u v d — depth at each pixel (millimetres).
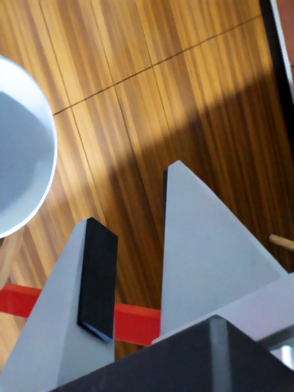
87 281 153
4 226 293
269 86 2110
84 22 1490
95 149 1528
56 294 155
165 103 1715
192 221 136
